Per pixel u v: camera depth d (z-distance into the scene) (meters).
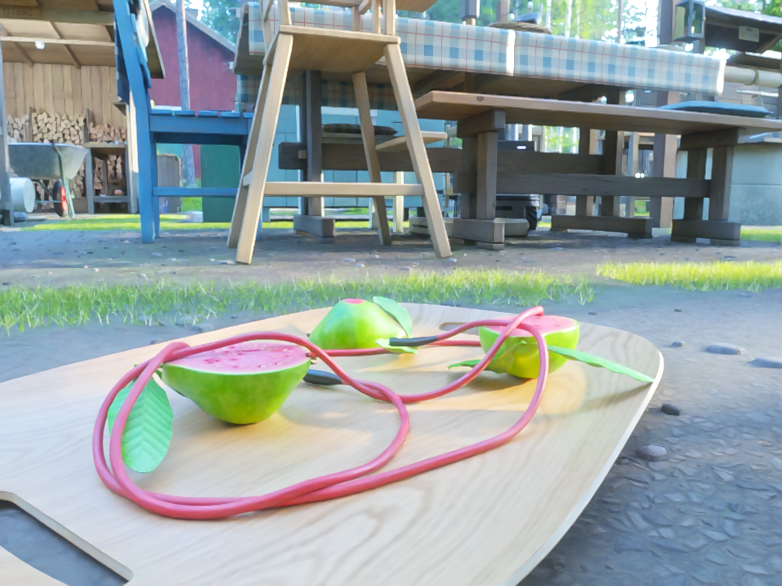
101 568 0.211
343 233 2.610
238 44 2.013
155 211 2.253
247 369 0.319
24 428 0.320
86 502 0.246
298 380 0.335
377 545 0.218
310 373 0.405
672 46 2.175
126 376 0.309
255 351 0.360
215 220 3.869
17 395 0.348
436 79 2.397
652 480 0.281
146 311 0.720
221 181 3.844
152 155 2.220
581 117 1.790
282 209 6.938
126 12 1.783
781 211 4.270
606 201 2.554
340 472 0.259
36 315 0.687
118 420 0.272
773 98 5.448
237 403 0.315
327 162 2.193
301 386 0.410
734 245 1.978
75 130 7.958
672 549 0.224
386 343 0.474
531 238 2.285
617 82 2.090
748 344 0.564
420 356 0.493
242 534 0.225
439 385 0.415
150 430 0.278
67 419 0.339
